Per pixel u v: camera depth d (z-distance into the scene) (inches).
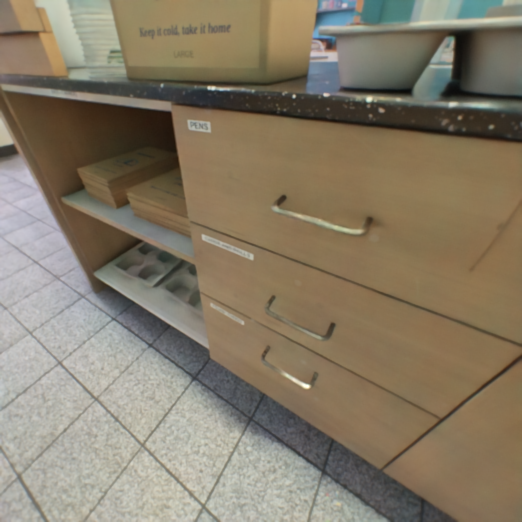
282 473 24.18
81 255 38.03
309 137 10.54
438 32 8.03
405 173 9.33
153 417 28.01
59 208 33.23
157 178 29.34
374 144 9.39
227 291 19.99
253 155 12.43
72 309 39.96
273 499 22.79
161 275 36.40
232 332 23.05
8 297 42.09
